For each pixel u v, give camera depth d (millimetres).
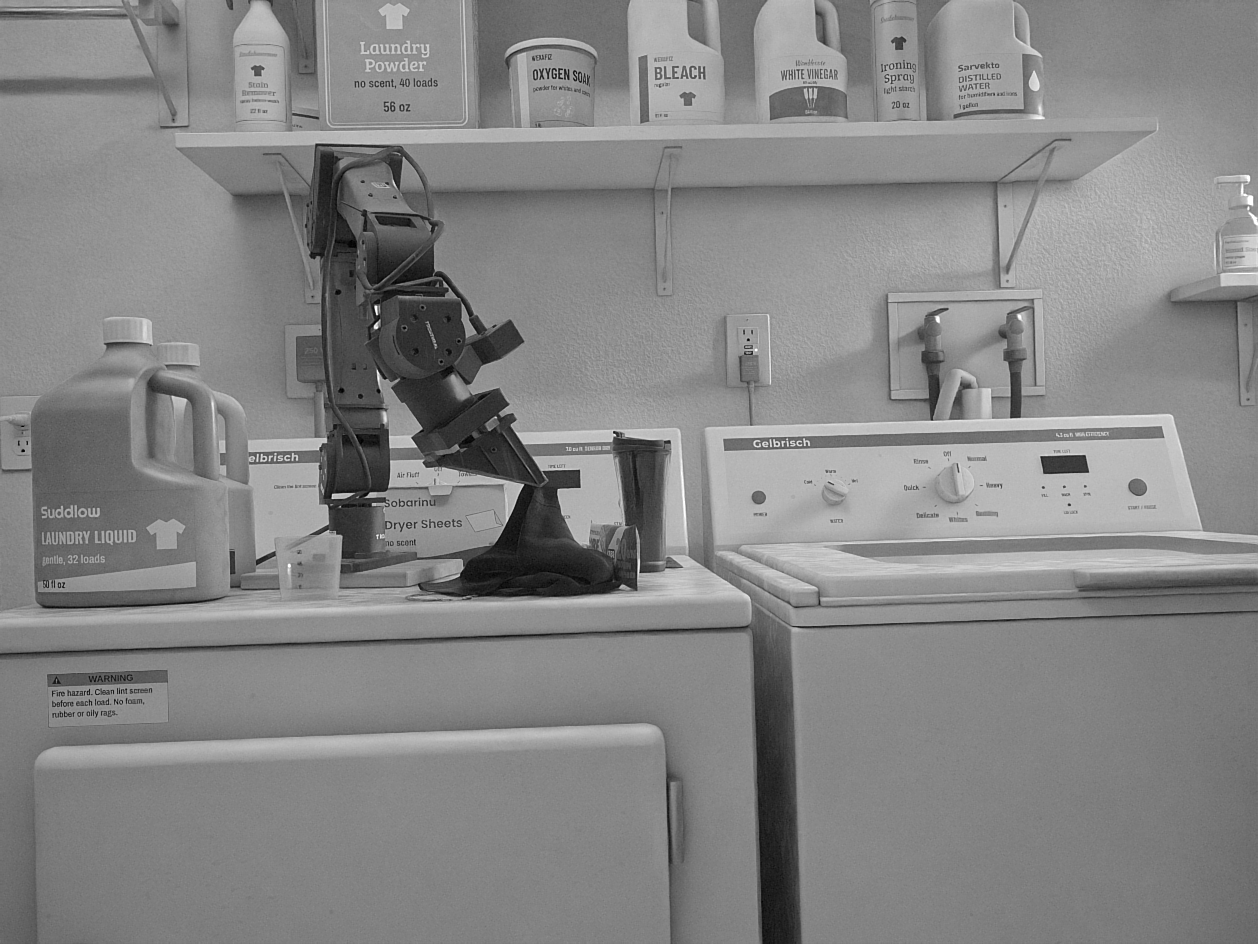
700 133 1522
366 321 1218
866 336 1781
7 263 1727
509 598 996
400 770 924
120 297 1733
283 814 920
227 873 917
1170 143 1805
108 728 951
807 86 1544
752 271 1774
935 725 980
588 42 1768
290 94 1546
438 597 1025
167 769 916
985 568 1021
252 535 1228
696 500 1766
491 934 926
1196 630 991
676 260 1769
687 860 970
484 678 964
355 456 1197
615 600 971
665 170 1655
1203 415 1802
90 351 1730
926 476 1574
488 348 1009
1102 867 985
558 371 1760
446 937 924
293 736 957
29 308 1727
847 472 1573
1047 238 1795
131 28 1738
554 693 967
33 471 1044
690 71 1547
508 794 927
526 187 1739
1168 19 1807
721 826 971
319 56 1521
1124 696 987
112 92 1736
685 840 970
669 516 1542
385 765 924
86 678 950
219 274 1740
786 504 1553
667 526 1536
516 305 1758
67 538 1026
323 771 921
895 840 978
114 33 1737
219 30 1744
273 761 920
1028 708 984
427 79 1527
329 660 959
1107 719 987
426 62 1527
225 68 1744
